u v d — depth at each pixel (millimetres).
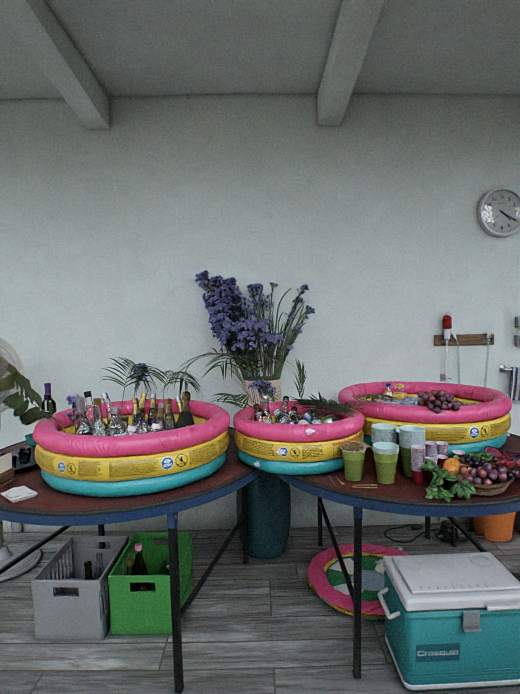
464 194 2729
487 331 2785
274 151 2696
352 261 2745
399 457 1807
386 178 2716
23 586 2222
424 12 1946
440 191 2726
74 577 2225
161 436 1543
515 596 1517
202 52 2232
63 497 1535
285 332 2635
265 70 2410
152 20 1977
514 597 1516
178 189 2702
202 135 2683
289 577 2287
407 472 1684
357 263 2746
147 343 2758
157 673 1655
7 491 1561
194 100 2669
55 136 2670
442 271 2757
